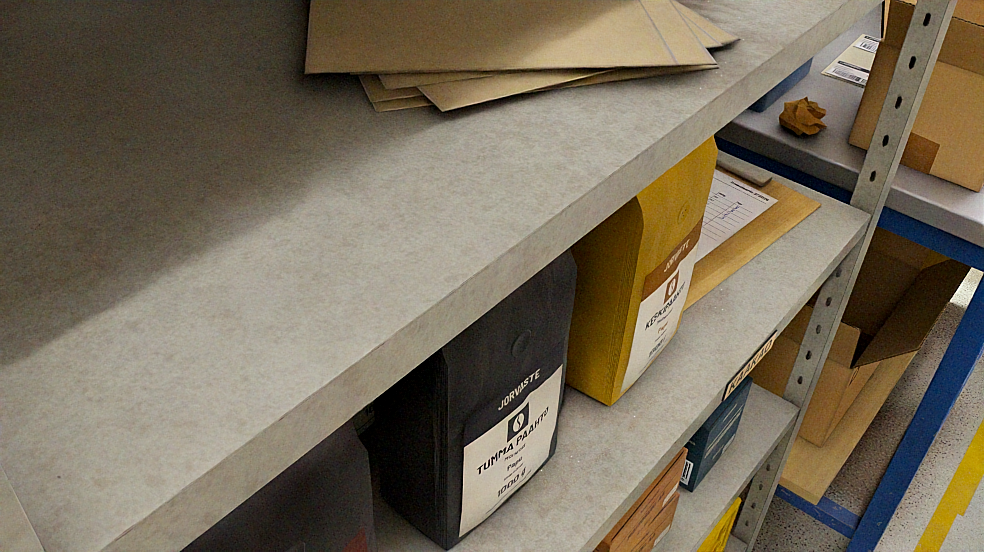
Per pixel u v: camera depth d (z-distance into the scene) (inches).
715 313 37.36
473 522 28.27
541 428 28.69
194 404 13.25
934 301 59.89
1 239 16.05
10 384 13.40
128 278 15.35
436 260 16.00
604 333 31.00
